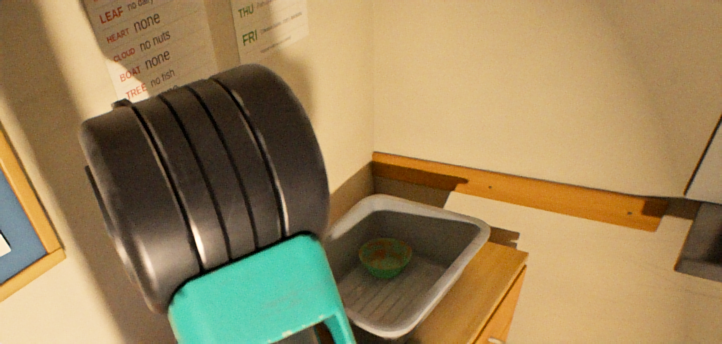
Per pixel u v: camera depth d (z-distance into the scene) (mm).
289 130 187
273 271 201
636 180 903
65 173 668
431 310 969
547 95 925
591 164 940
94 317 793
